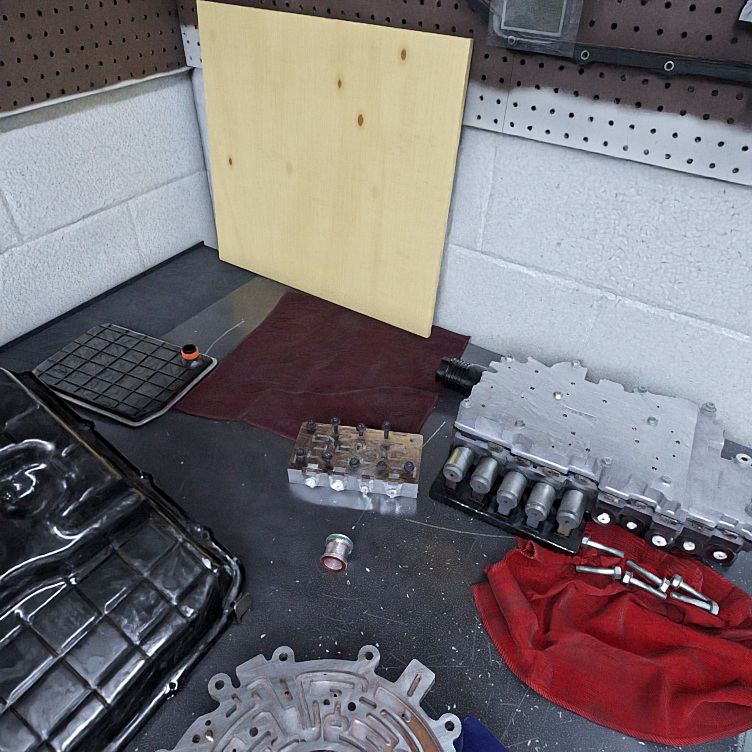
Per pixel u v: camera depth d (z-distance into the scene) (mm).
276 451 806
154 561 588
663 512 653
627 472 669
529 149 816
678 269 796
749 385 829
